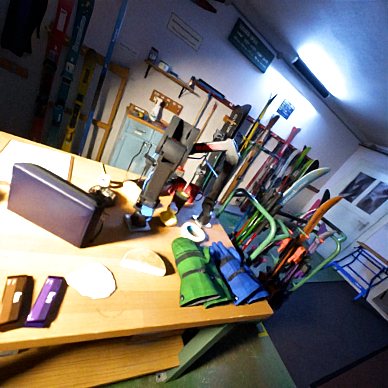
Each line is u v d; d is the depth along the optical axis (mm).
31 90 1874
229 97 2503
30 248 471
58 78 1884
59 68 1844
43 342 362
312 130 3254
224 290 613
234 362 1255
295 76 2613
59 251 501
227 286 684
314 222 1178
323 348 1766
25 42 1624
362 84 2126
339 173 4067
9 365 665
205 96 2404
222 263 720
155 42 1952
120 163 2158
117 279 518
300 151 3409
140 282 545
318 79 2589
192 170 2979
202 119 2562
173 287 587
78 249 533
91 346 815
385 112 2401
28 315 369
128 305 477
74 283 452
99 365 779
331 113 3169
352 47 1695
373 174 3556
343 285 3228
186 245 673
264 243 906
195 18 1939
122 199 826
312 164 1065
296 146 3352
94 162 964
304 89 2767
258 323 1592
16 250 452
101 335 415
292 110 2905
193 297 524
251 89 2531
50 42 1696
